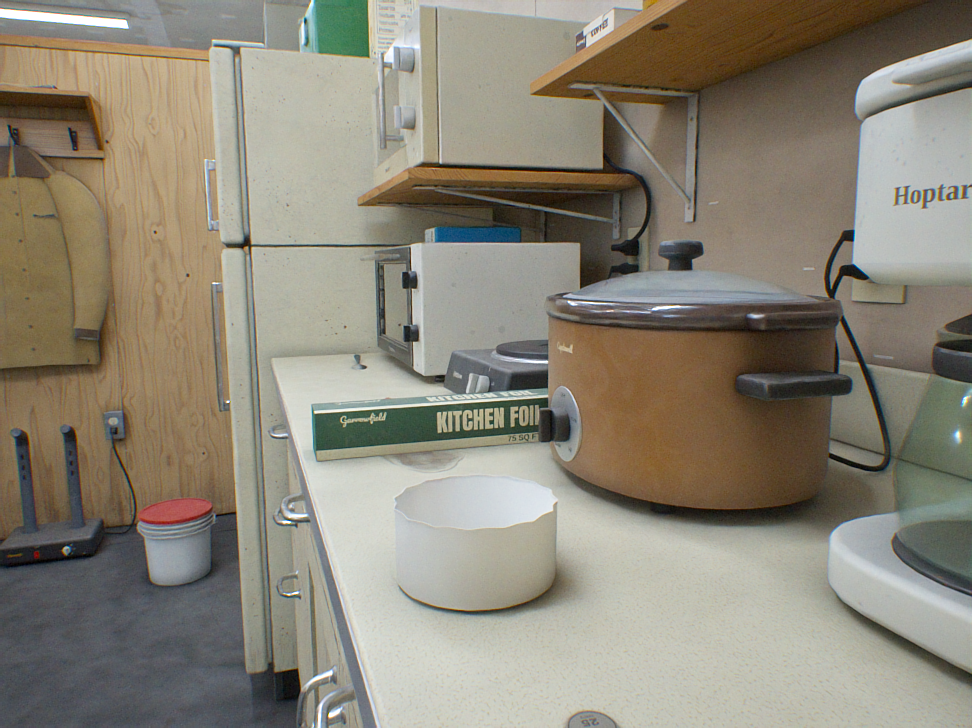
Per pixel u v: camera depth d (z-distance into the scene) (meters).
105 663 1.980
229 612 2.266
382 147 1.292
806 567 0.486
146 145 2.867
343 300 1.703
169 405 3.021
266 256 1.633
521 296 1.272
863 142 0.402
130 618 2.233
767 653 0.380
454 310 1.235
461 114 1.195
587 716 0.325
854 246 0.420
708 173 1.100
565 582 0.467
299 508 1.320
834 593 0.448
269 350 1.662
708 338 0.540
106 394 2.937
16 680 1.903
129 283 2.912
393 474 0.712
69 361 2.812
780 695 0.343
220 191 1.586
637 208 1.302
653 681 0.355
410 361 1.312
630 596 0.446
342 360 1.573
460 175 1.167
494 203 1.615
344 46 1.905
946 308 0.738
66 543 2.668
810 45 0.880
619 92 1.113
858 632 0.400
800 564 0.491
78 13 4.566
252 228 1.616
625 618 0.419
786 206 0.946
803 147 0.912
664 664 0.370
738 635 0.398
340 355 1.662
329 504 0.624
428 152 1.186
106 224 2.857
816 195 0.896
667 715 0.329
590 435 0.620
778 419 0.551
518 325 1.278
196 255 2.980
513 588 0.428
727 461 0.551
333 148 1.651
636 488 0.585
